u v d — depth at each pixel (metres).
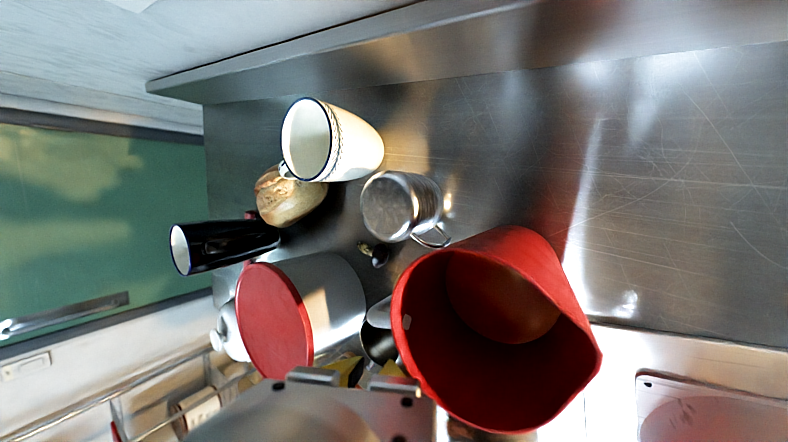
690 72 0.188
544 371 0.156
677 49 0.186
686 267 0.201
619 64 0.208
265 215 0.384
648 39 0.177
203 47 0.334
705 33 0.165
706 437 0.168
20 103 0.974
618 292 0.225
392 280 0.363
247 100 0.512
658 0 0.141
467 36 0.197
